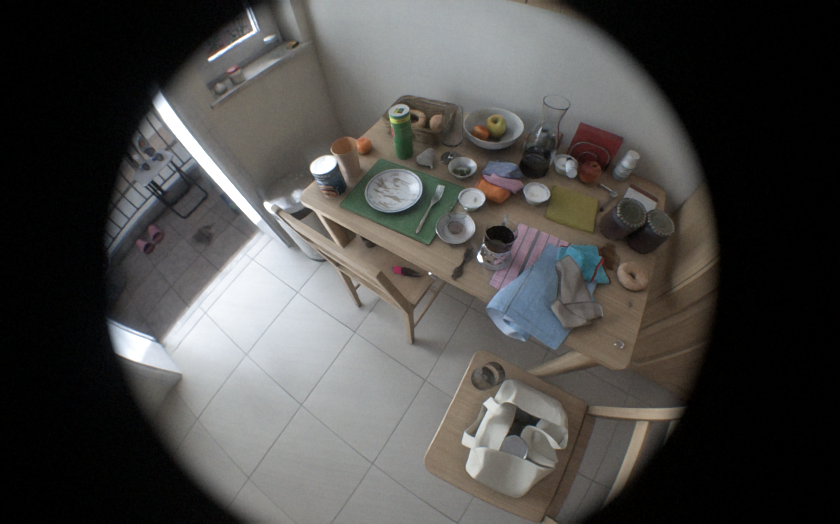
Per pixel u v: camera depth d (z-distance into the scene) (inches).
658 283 30.78
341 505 42.34
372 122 57.04
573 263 26.63
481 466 24.73
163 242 74.74
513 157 36.30
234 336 58.80
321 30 43.25
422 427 47.64
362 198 34.77
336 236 43.48
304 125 55.19
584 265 26.47
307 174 52.37
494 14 28.39
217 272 67.47
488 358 35.31
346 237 45.92
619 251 28.38
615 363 23.16
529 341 52.99
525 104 36.08
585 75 28.47
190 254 71.30
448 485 42.82
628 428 43.39
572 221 30.37
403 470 44.54
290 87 47.92
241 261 68.30
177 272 68.86
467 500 41.40
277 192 50.06
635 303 25.52
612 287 26.57
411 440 46.77
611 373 48.40
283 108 49.06
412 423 48.10
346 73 49.24
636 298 25.75
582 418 30.71
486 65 34.56
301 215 50.27
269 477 44.98
